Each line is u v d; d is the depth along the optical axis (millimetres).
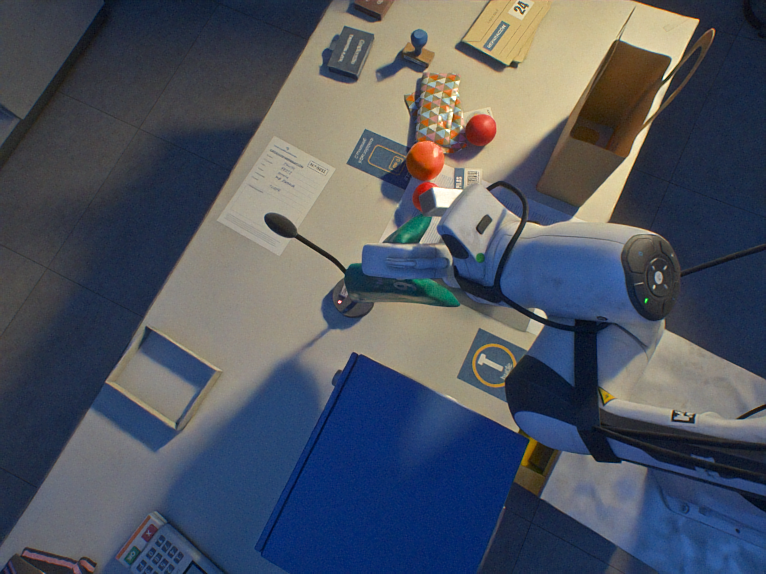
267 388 917
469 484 580
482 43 1039
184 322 955
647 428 398
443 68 1049
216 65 1962
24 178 1895
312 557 573
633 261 399
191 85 1948
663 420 396
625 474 910
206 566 829
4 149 1889
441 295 730
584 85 1021
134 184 1864
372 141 1020
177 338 949
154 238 1810
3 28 1665
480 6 1078
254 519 867
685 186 1739
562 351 463
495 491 577
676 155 1767
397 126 1025
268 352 932
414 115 1027
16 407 1698
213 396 920
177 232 1811
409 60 1056
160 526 847
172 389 924
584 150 798
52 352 1734
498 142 1003
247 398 915
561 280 430
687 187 1738
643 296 399
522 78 1033
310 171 1012
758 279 1653
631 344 462
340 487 588
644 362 472
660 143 1780
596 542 1503
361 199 993
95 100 1956
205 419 911
